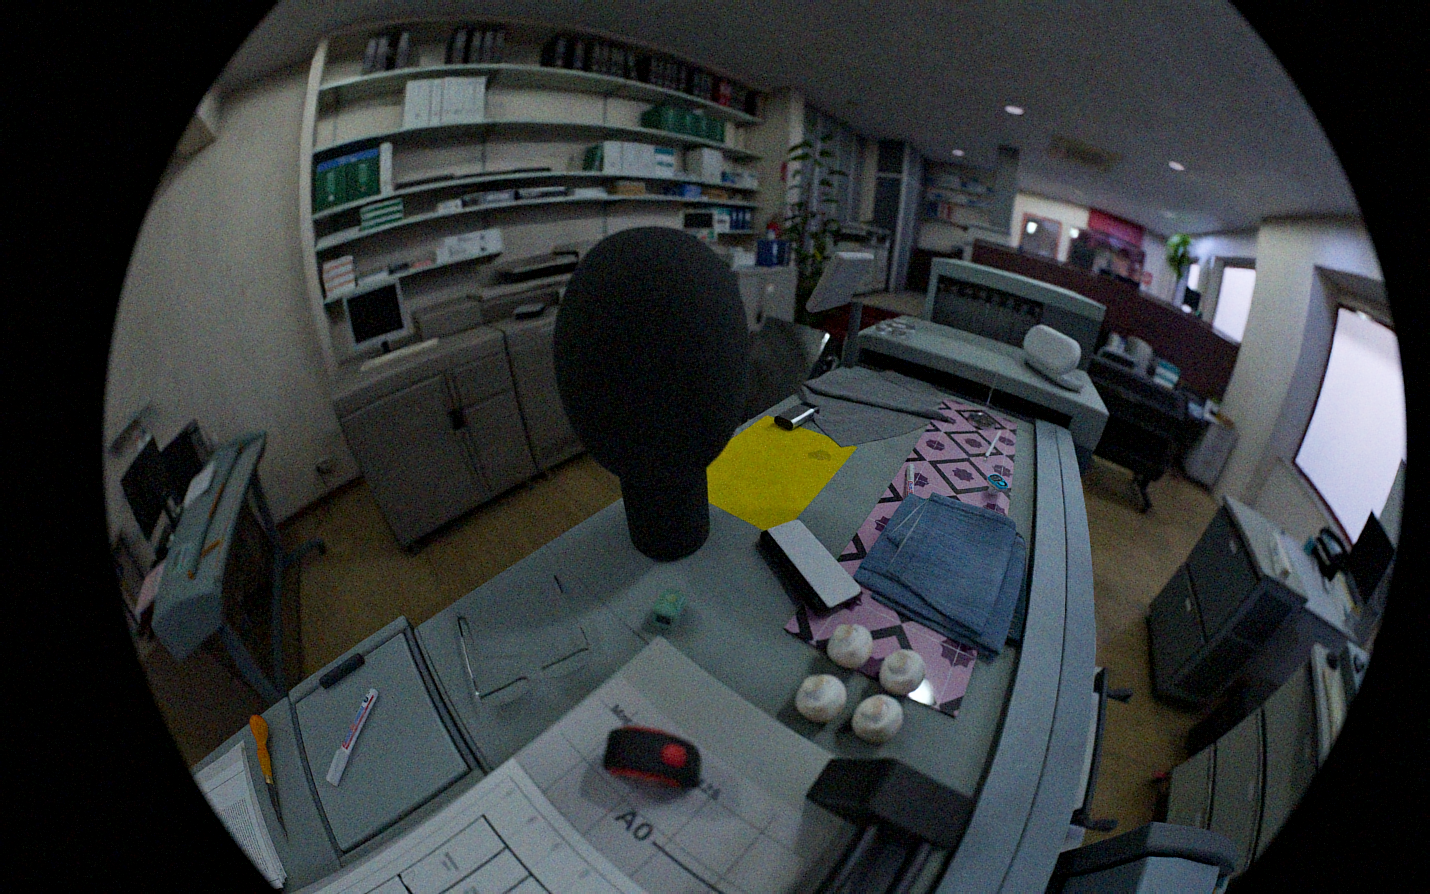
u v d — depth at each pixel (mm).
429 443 1519
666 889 152
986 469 675
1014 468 687
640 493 417
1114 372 2044
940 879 157
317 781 108
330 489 1769
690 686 312
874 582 443
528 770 217
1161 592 1228
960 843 175
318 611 1069
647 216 3428
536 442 2079
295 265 1106
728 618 405
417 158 1533
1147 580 1530
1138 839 124
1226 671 617
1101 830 415
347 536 1552
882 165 5293
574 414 330
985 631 363
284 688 547
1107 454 2171
